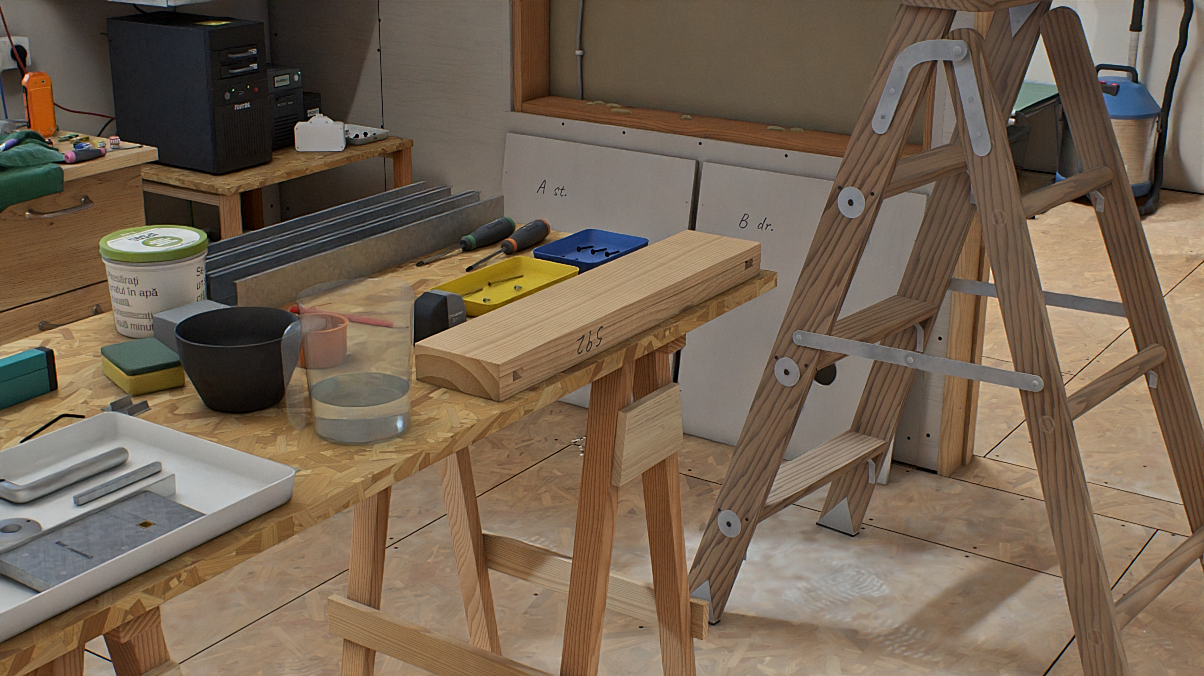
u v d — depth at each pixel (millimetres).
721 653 2770
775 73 3611
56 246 3044
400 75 4073
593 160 3776
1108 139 2583
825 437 3509
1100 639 2354
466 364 1734
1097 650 2361
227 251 2099
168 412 1690
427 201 2410
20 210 2960
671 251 2125
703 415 3679
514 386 1739
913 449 3518
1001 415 3832
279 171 3627
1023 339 2353
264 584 3003
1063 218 5606
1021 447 3645
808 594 2975
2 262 2949
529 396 1741
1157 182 5812
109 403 1714
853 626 2861
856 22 3464
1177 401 2654
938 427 3468
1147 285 2621
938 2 2326
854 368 3453
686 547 3157
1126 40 5943
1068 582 2373
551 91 3983
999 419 3808
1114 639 2340
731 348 3619
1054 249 5225
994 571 3065
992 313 4581
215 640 2804
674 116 3733
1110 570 3070
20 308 3002
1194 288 4821
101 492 1479
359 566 2363
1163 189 6021
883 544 3173
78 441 1585
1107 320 4525
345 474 1539
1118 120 5623
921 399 3473
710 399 3664
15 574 1315
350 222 2276
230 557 1396
